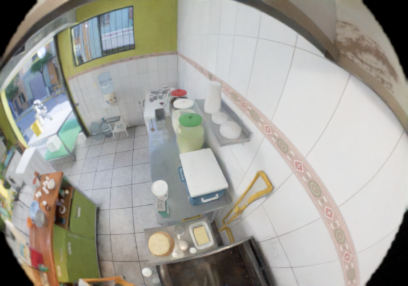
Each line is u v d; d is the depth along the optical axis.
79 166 2.037
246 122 0.650
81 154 2.264
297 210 0.377
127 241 1.303
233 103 0.737
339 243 0.164
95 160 2.199
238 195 0.864
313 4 0.078
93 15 1.033
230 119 0.739
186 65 1.653
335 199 0.225
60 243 0.510
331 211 0.233
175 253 0.668
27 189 1.166
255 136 0.599
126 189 1.867
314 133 0.298
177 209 0.958
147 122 1.880
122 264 1.049
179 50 1.949
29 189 1.204
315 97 0.269
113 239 1.275
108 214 1.522
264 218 0.588
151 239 0.725
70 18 0.701
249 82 0.554
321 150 0.280
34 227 0.355
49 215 0.552
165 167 1.238
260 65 0.451
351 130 0.176
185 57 1.627
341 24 0.082
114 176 2.007
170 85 2.649
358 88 0.128
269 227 0.545
